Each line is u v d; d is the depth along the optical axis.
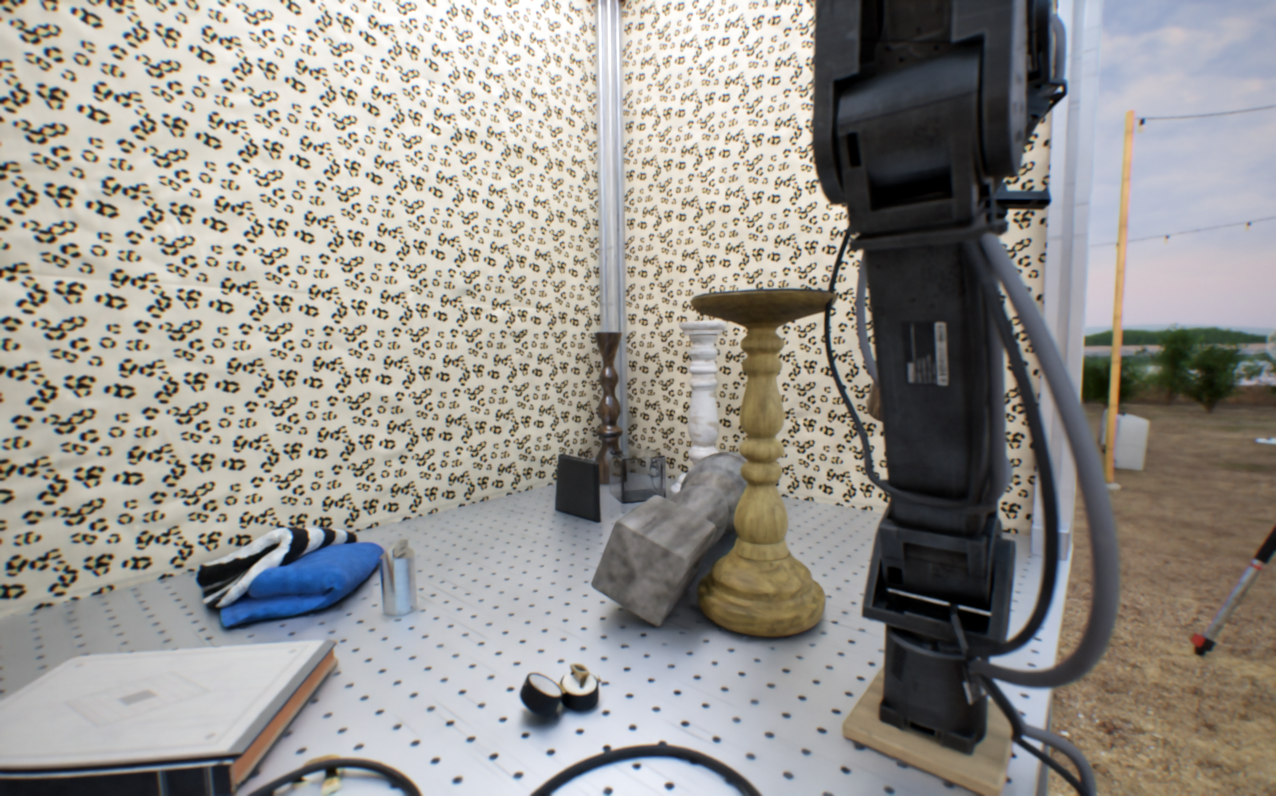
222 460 0.668
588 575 0.632
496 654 0.468
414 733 0.366
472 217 0.918
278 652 0.430
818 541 0.735
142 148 0.599
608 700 0.400
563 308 1.081
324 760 0.328
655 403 1.132
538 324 1.036
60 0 0.544
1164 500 3.772
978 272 0.235
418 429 0.862
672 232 1.073
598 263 1.149
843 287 0.872
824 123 0.272
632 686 0.417
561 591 0.589
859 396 0.869
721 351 1.024
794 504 0.916
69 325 0.562
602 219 1.133
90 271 0.572
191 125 0.630
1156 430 6.978
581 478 0.847
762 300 0.453
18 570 0.542
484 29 0.916
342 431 0.775
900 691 0.349
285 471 0.721
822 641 0.479
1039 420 0.209
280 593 0.536
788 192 0.918
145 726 0.344
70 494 0.568
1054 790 1.303
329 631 0.504
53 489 0.559
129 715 0.355
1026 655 0.450
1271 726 1.505
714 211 1.010
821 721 0.374
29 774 0.305
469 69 0.899
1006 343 0.220
